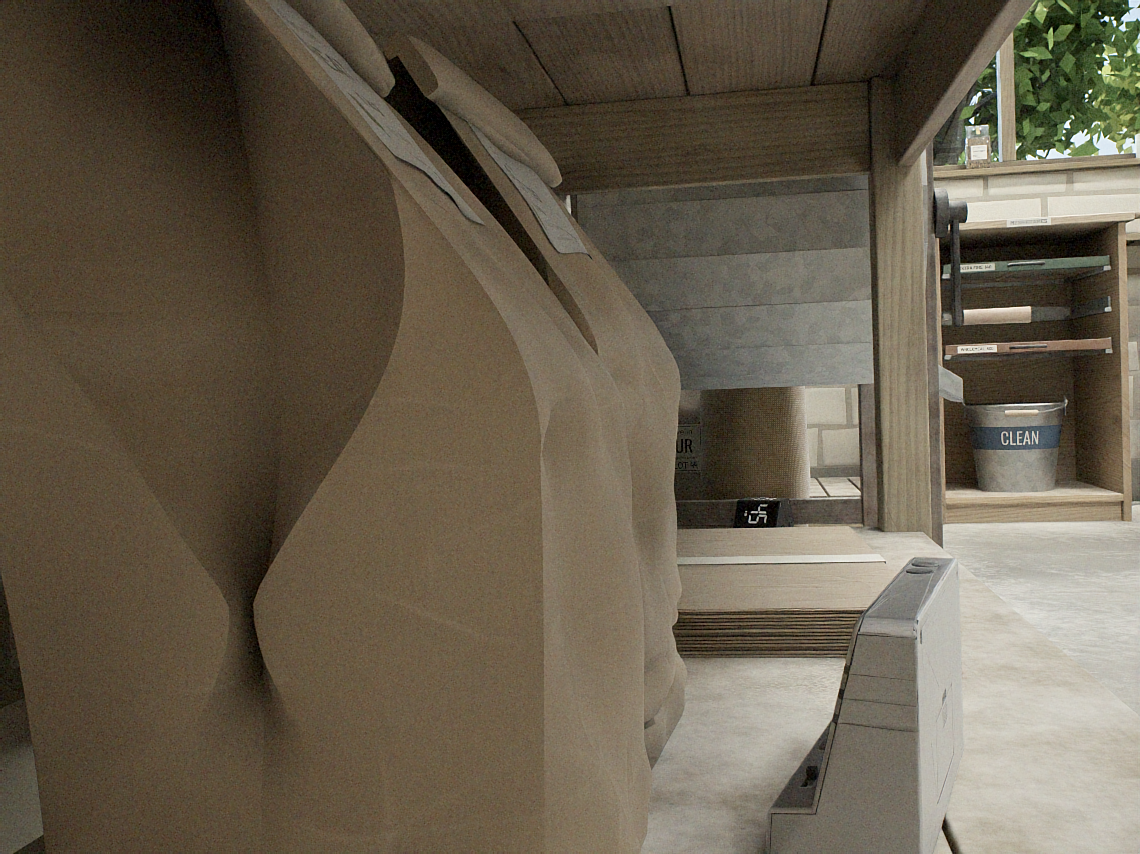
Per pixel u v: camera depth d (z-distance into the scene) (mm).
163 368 243
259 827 223
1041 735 577
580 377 264
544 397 229
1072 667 708
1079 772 521
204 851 226
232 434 241
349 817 219
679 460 2893
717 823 476
